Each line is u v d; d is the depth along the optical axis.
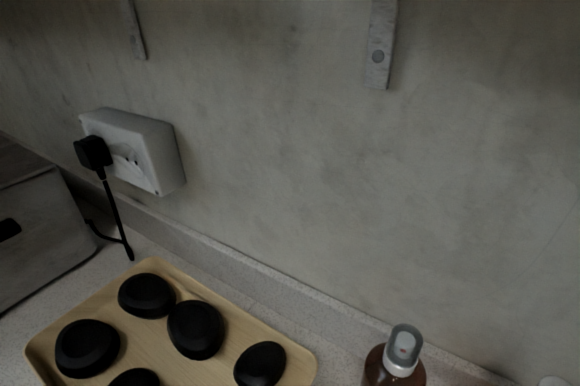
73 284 0.444
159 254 0.497
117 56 0.347
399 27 0.180
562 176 0.170
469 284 0.239
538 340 0.229
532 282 0.210
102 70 0.379
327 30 0.204
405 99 0.198
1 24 0.489
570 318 0.206
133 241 0.524
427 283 0.262
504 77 0.163
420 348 0.286
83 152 0.361
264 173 0.306
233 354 0.352
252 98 0.268
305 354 0.331
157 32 0.292
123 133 0.339
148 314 0.375
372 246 0.275
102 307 0.402
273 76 0.245
